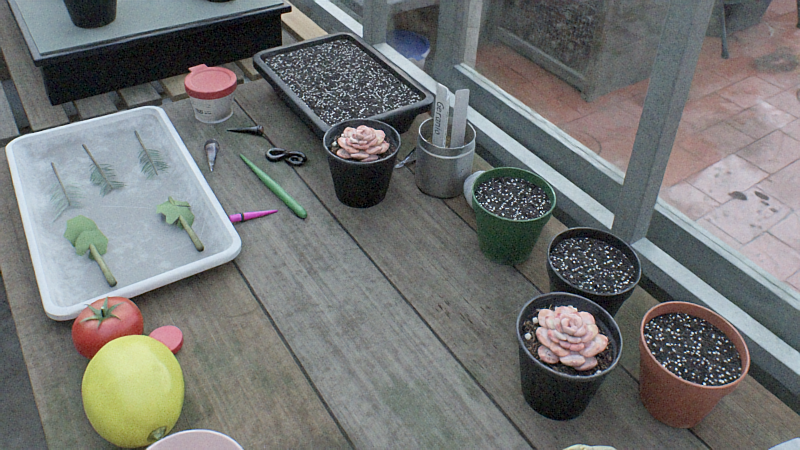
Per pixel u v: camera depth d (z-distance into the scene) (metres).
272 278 0.714
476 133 0.990
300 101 0.900
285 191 0.819
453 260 0.755
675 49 0.677
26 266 0.702
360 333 0.663
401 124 0.933
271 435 0.567
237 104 0.990
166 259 0.723
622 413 0.608
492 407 0.604
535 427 0.591
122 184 0.814
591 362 0.566
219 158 0.880
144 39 0.967
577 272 0.659
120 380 0.522
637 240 0.801
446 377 0.628
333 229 0.784
